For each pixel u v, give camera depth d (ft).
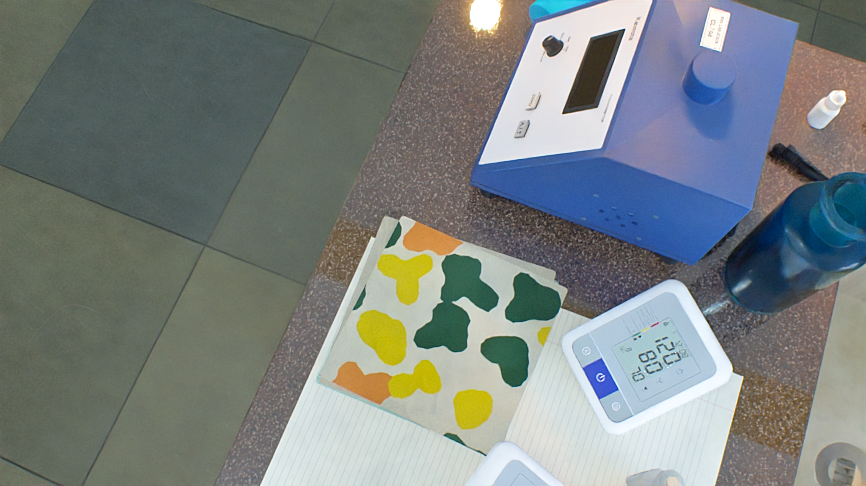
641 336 2.549
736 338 2.706
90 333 5.729
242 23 6.666
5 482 5.360
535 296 2.747
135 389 5.587
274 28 6.647
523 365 2.663
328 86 6.448
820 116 2.913
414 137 2.975
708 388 2.460
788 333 2.711
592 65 2.509
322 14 6.695
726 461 2.562
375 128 6.313
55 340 5.710
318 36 6.618
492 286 2.759
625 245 2.825
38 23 6.676
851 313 3.464
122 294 5.833
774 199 2.888
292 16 6.689
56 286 5.854
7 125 6.330
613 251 2.817
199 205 6.082
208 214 6.056
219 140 6.277
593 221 2.660
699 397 2.634
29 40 6.616
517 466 2.357
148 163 6.208
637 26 2.448
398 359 2.670
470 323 2.713
